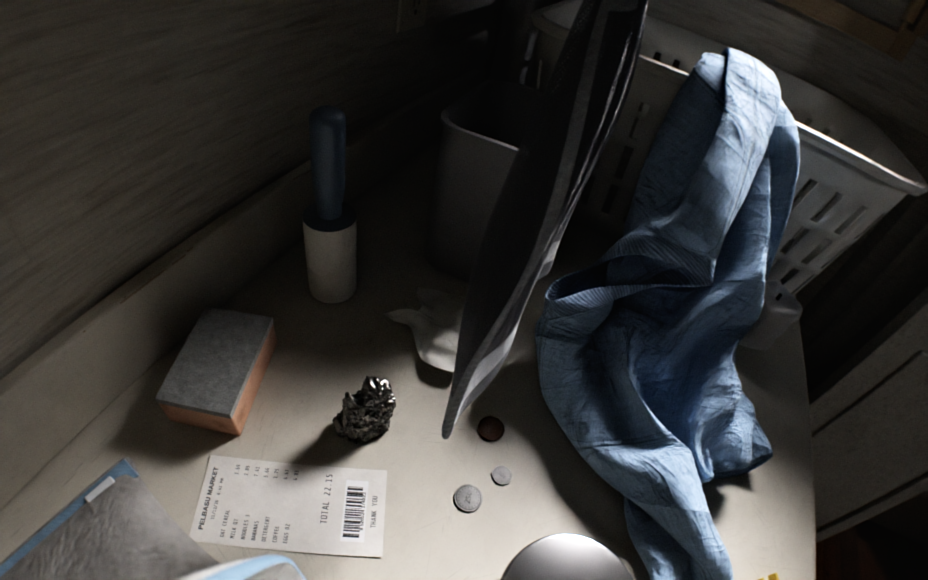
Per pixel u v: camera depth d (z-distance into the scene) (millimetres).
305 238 427
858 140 606
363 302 492
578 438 384
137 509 272
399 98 632
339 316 473
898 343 665
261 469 349
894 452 829
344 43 465
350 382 422
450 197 466
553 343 406
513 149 400
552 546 326
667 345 416
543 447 411
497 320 208
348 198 597
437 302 503
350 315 476
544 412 437
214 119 359
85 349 309
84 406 326
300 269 508
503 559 336
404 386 430
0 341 254
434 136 757
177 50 293
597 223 657
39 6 193
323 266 440
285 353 430
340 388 416
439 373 447
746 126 372
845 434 849
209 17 303
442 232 501
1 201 223
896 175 407
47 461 304
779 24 644
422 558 327
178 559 259
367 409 360
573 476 395
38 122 225
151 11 258
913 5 497
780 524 388
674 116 421
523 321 514
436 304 501
